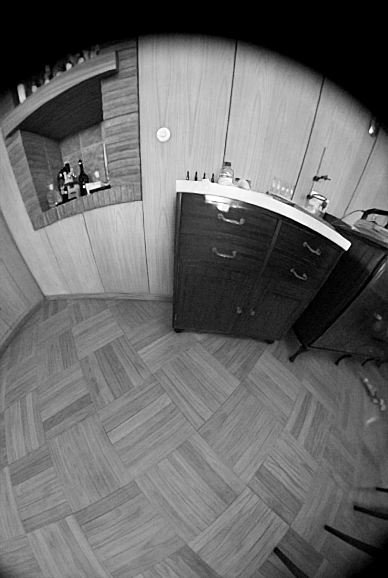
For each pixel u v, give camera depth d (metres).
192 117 0.207
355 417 0.453
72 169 0.473
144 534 0.256
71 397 0.626
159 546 0.222
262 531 0.225
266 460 0.446
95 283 1.102
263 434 0.531
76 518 0.249
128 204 0.603
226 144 0.294
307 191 0.340
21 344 0.830
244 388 0.700
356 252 0.262
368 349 0.521
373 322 0.350
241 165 0.364
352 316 0.387
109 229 0.730
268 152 0.268
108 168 0.407
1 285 0.660
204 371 0.770
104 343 0.876
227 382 0.726
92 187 0.494
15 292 0.832
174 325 0.862
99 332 0.937
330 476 0.293
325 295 0.500
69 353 0.810
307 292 0.509
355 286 0.305
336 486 0.243
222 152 0.332
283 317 0.669
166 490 0.394
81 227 0.697
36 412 0.528
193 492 0.388
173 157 0.384
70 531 0.199
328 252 0.326
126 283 1.090
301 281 0.478
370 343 0.470
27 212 0.494
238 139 0.260
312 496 0.264
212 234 0.430
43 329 0.950
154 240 0.794
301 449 0.441
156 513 0.324
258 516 0.278
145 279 1.048
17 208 0.449
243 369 0.777
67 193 0.512
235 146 0.293
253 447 0.497
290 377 0.728
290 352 0.860
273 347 0.888
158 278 1.031
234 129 0.224
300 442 0.466
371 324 0.365
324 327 0.522
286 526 0.209
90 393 0.655
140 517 0.306
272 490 0.345
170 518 0.311
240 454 0.484
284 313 0.646
